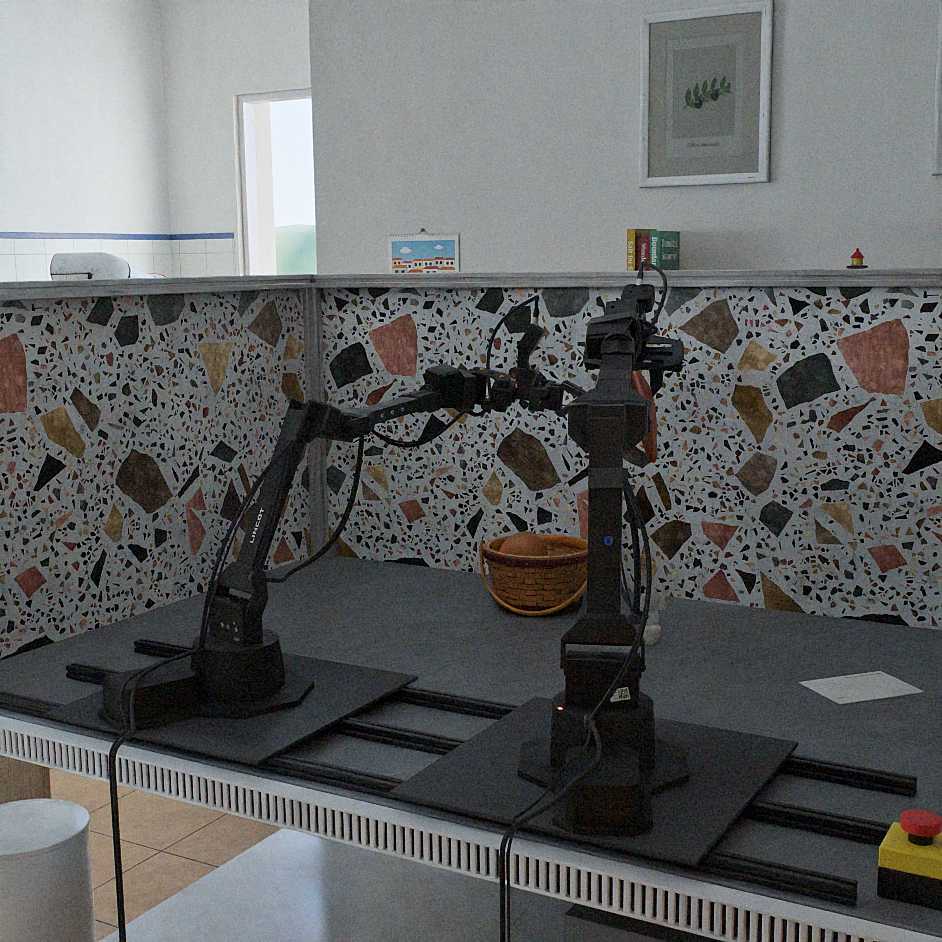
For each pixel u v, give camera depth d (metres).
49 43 5.007
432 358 2.664
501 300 2.564
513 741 1.671
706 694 1.920
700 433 2.397
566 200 3.058
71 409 2.229
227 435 2.590
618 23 2.930
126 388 2.339
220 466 2.578
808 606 2.342
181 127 5.542
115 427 2.322
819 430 2.285
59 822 2.508
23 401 2.138
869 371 2.227
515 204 3.126
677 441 2.422
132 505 2.373
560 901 2.481
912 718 1.808
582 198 3.037
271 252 5.674
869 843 1.424
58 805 2.588
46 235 5.049
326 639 2.227
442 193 3.221
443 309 2.634
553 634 2.238
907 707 1.852
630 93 2.940
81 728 1.815
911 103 2.645
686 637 2.209
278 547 2.759
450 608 2.415
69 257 4.131
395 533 2.775
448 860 1.479
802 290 2.264
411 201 3.269
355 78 3.299
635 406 1.575
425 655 2.129
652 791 1.497
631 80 2.935
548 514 2.582
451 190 3.208
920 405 2.193
